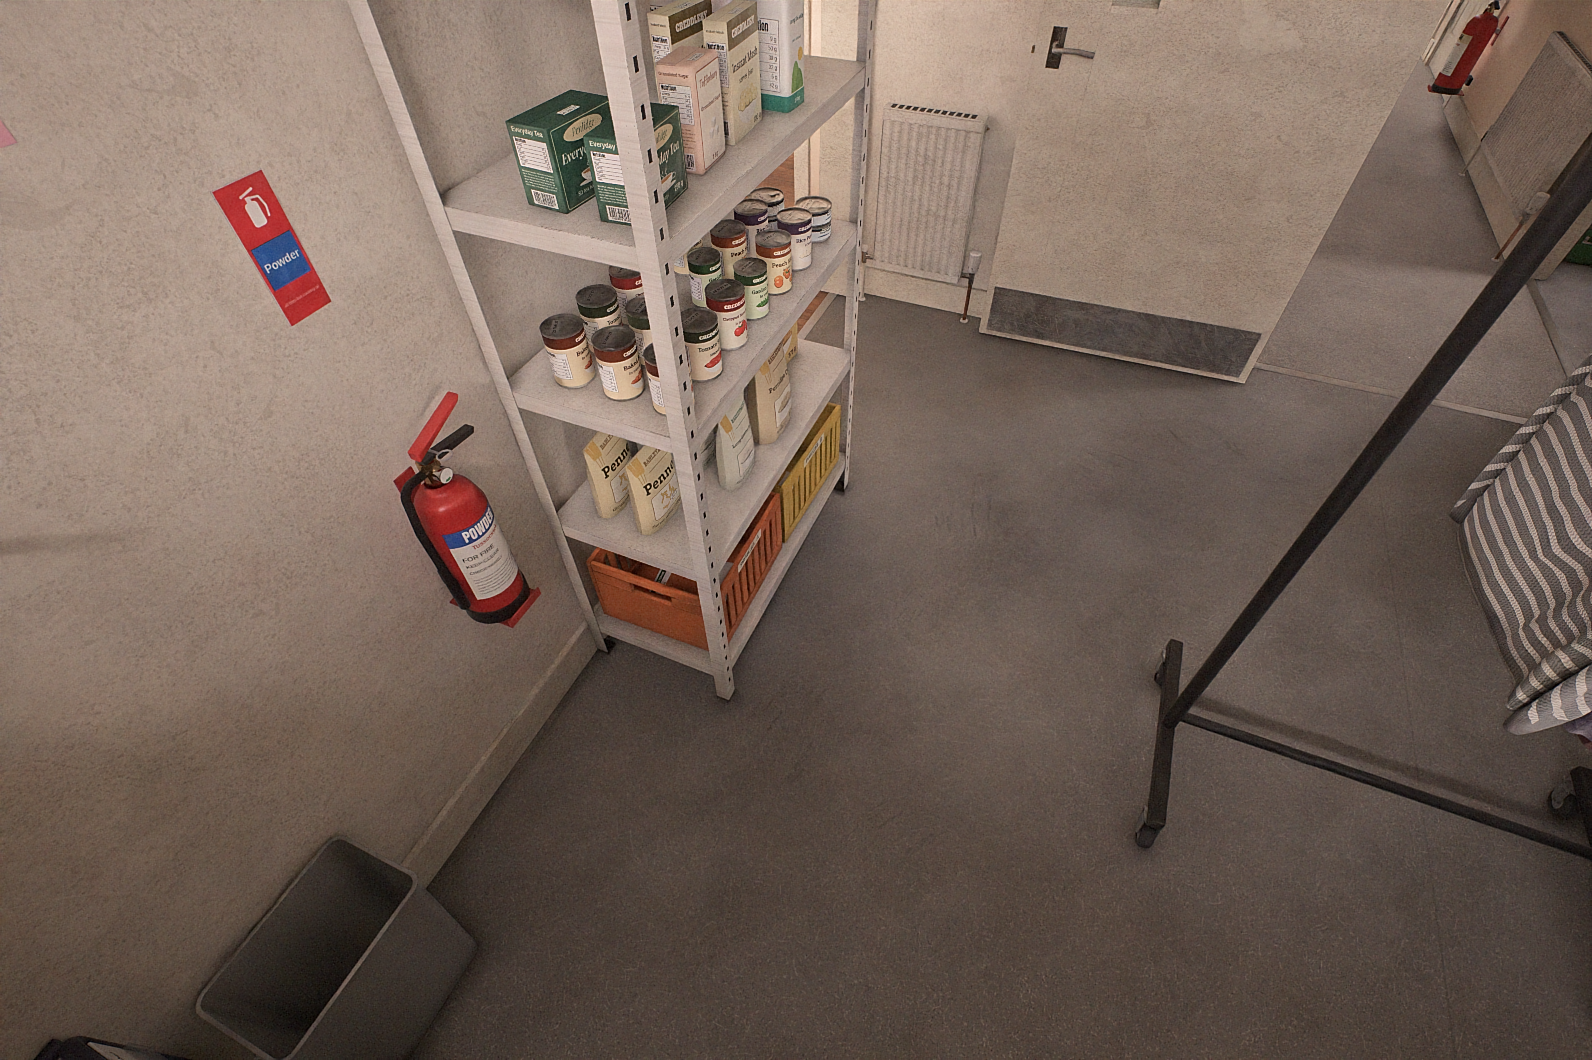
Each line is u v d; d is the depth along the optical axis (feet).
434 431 3.768
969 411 8.756
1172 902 5.142
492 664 5.304
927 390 9.034
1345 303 10.242
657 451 4.954
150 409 2.826
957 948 4.965
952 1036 4.636
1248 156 7.370
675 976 4.872
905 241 9.489
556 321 4.272
